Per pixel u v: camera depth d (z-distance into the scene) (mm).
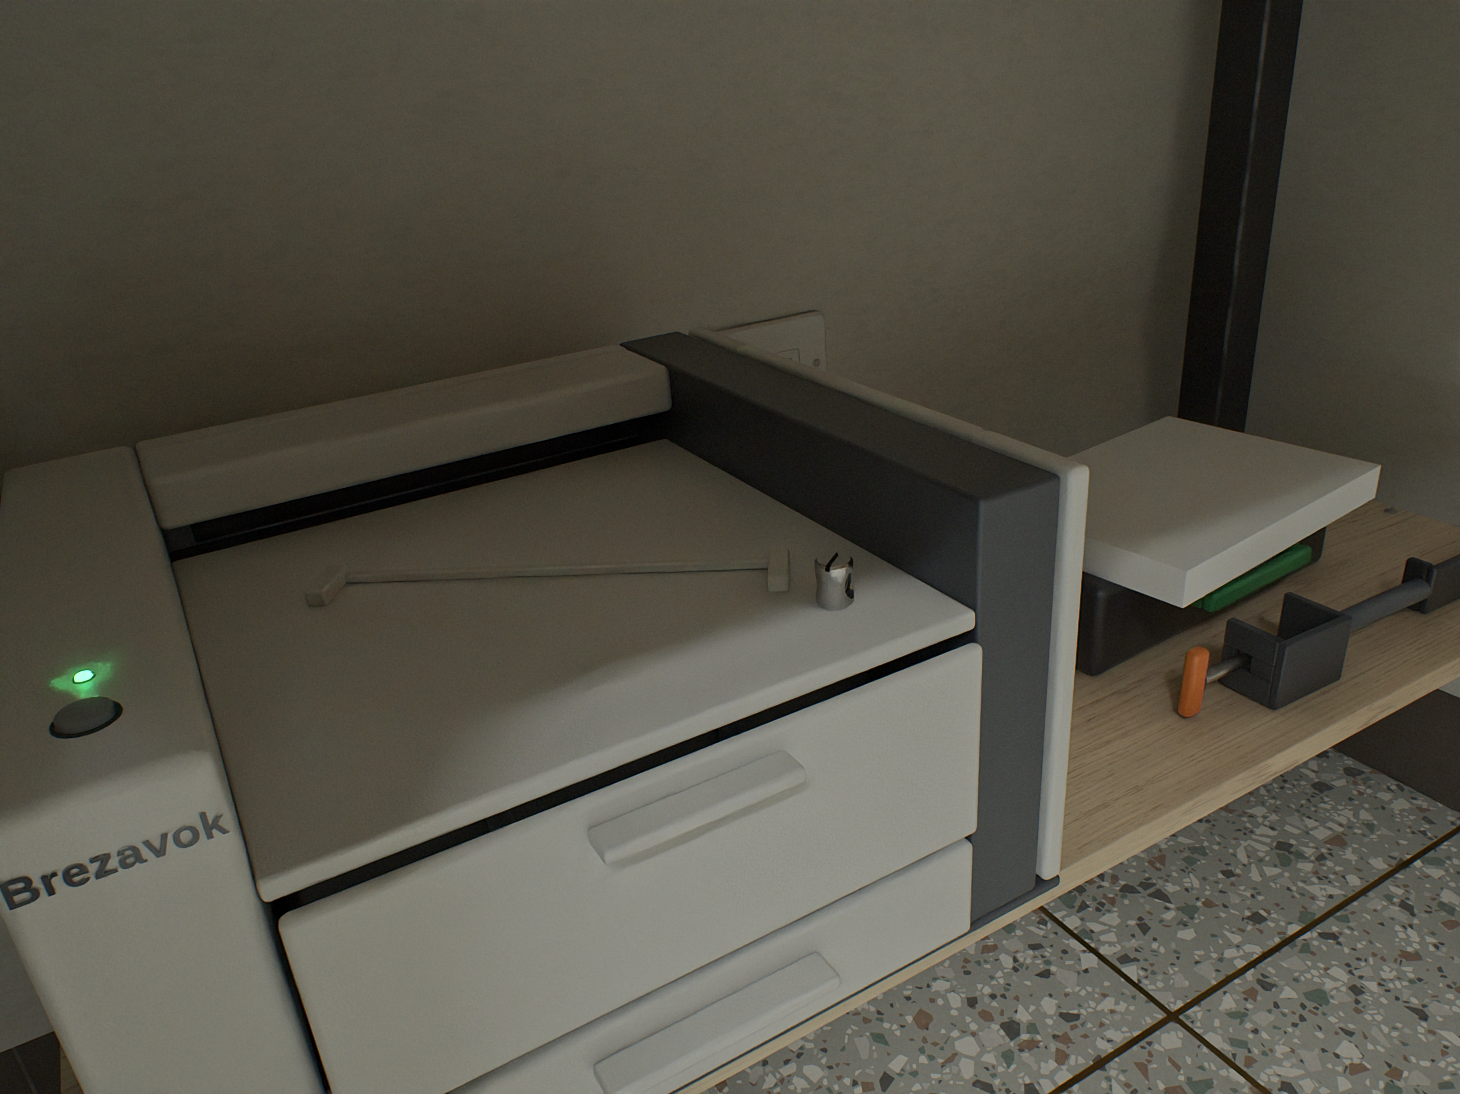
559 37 606
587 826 322
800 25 676
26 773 261
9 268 516
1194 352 891
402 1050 316
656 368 552
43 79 498
